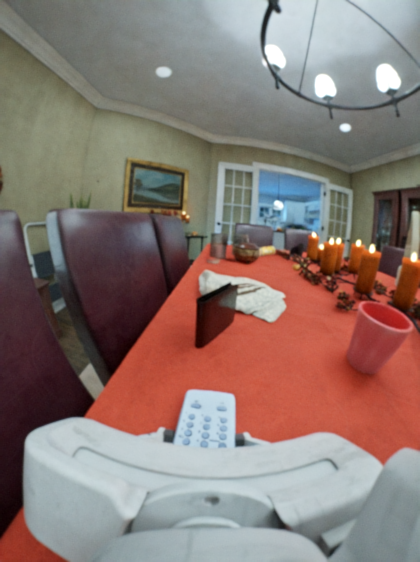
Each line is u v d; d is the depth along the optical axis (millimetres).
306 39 451
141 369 195
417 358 121
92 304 257
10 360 85
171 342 263
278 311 374
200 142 2677
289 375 189
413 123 598
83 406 166
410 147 946
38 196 1033
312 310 383
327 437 56
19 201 825
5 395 60
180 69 1061
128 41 584
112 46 591
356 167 2408
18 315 117
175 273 735
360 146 1704
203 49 781
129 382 168
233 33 570
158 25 477
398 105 555
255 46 678
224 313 292
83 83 926
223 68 1034
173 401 152
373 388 118
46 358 139
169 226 745
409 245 470
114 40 532
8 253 116
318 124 1660
